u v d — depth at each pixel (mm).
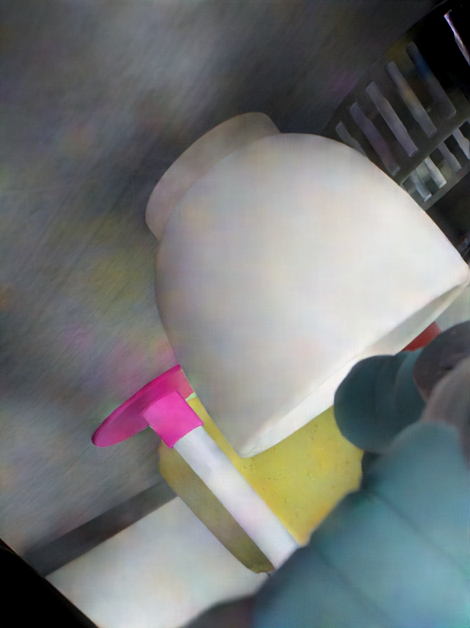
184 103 135
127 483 429
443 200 350
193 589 681
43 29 101
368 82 175
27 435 234
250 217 139
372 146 181
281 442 361
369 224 142
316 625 62
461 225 446
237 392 148
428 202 227
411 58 173
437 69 174
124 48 114
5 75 103
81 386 226
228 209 141
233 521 378
